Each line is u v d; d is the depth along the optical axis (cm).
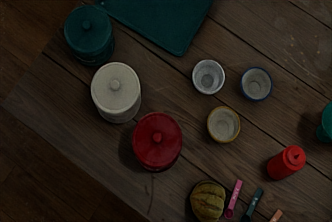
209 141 119.0
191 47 125.8
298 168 101.9
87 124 119.1
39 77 122.1
